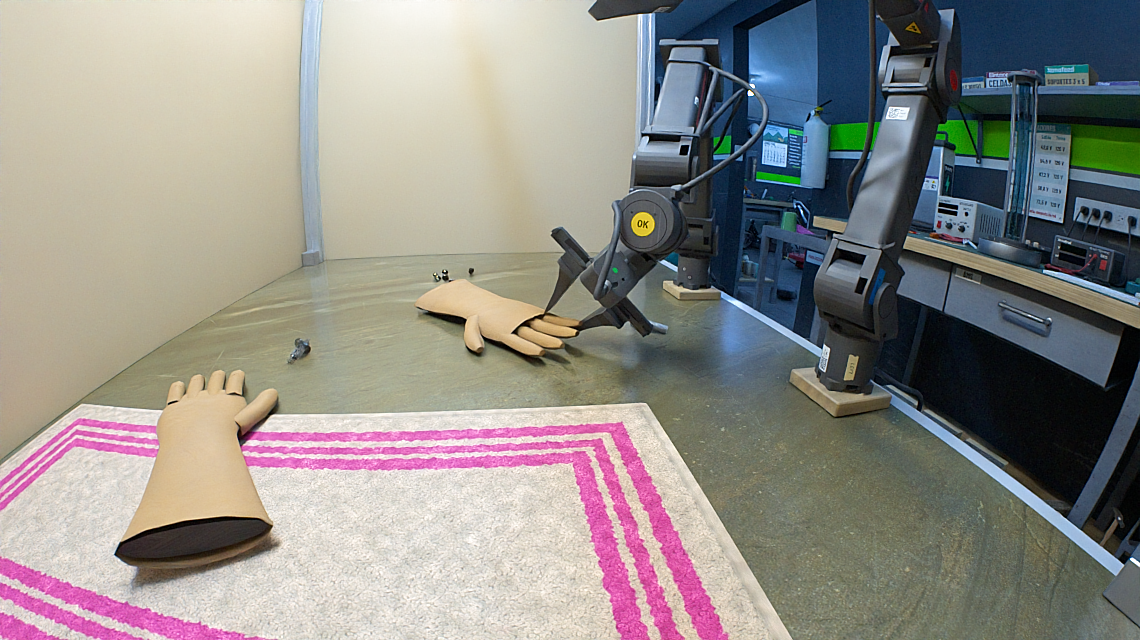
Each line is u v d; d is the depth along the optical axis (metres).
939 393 1.378
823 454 0.326
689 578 0.215
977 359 1.193
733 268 3.324
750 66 4.215
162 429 0.262
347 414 0.370
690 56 0.520
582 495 0.285
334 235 1.125
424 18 0.964
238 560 0.197
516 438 0.350
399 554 0.225
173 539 0.173
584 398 0.426
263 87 0.756
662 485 0.294
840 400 0.382
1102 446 0.655
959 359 1.281
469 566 0.222
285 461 0.295
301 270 1.012
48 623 0.104
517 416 0.383
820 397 0.404
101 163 0.349
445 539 0.241
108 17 0.286
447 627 0.182
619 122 1.135
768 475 0.306
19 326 0.240
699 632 0.180
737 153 0.421
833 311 0.386
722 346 0.564
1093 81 0.533
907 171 0.328
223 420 0.293
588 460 0.323
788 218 1.827
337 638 0.165
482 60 1.029
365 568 0.212
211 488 0.221
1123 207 0.553
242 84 0.670
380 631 0.174
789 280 4.465
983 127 1.043
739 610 0.191
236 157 0.698
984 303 0.694
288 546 0.217
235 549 0.200
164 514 0.179
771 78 4.560
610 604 0.200
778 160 7.783
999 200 1.040
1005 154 0.976
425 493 0.279
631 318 0.538
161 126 0.459
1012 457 1.002
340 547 0.224
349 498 0.266
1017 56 0.810
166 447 0.243
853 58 1.641
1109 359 0.393
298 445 0.317
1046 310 0.534
